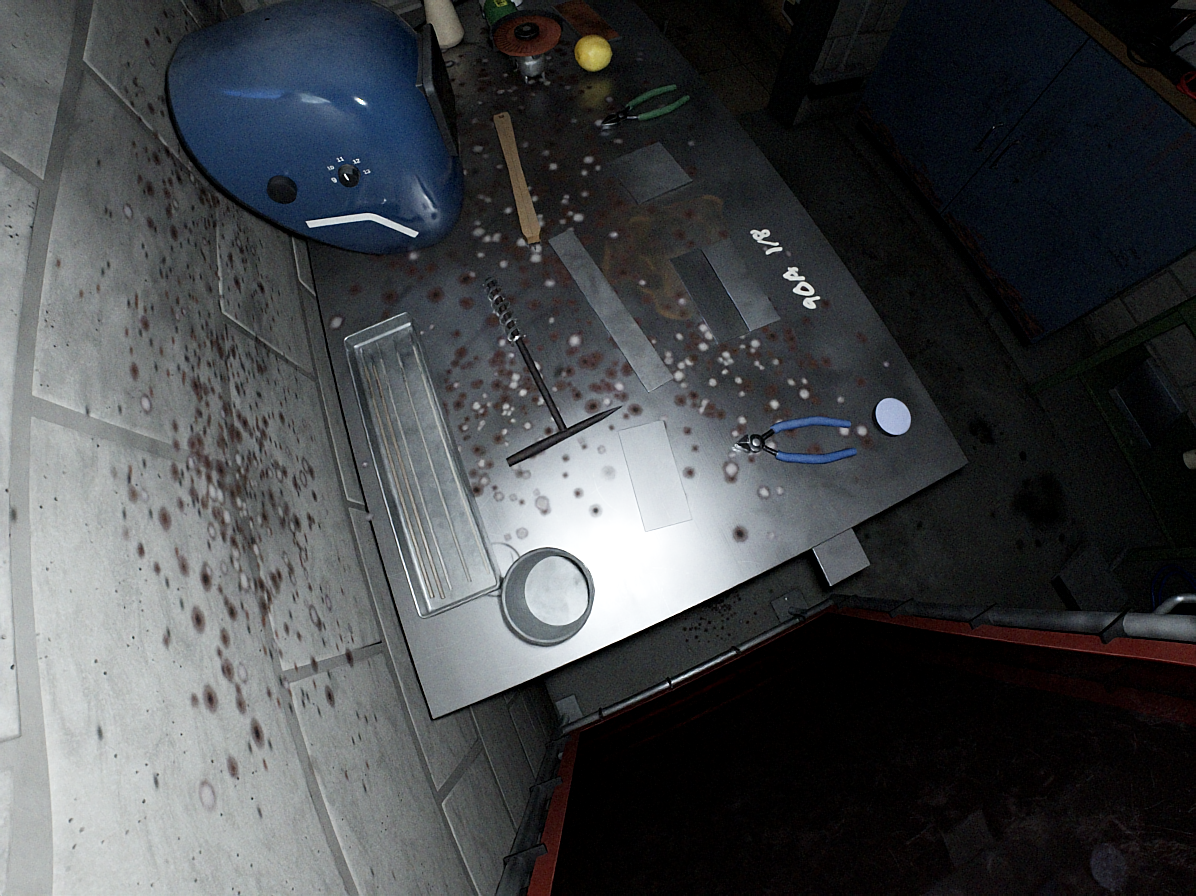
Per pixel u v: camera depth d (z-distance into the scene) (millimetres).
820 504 536
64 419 238
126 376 302
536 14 692
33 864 146
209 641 295
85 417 255
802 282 621
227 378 437
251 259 564
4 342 207
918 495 1378
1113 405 1229
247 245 564
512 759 774
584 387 582
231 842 232
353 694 438
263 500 426
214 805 235
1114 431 1207
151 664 240
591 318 610
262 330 537
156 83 426
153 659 243
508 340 602
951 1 1149
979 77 1201
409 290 629
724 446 558
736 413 569
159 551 282
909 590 1298
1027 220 1276
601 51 707
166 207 402
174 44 482
